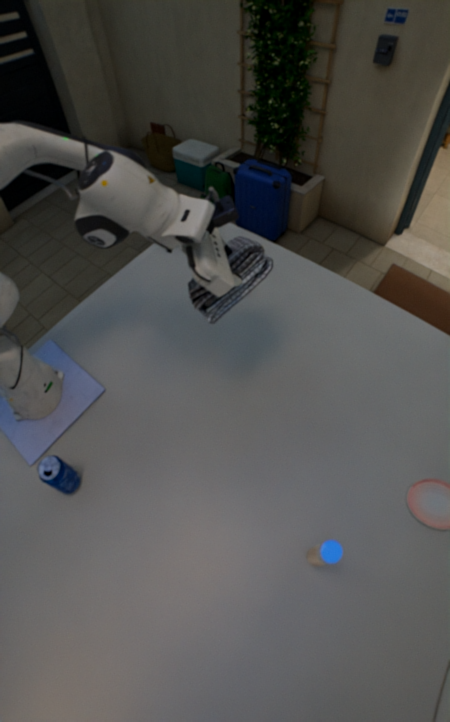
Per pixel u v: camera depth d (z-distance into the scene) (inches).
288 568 28.02
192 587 27.46
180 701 22.94
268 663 24.12
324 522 29.95
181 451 34.14
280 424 35.26
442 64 62.19
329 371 38.28
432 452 32.73
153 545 29.43
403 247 101.99
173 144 126.64
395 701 22.46
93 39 103.90
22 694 23.36
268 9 72.19
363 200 96.76
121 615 26.25
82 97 112.56
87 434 35.34
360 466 32.51
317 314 42.60
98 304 44.98
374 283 94.13
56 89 111.42
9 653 24.69
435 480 30.76
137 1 93.38
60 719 22.57
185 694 23.17
